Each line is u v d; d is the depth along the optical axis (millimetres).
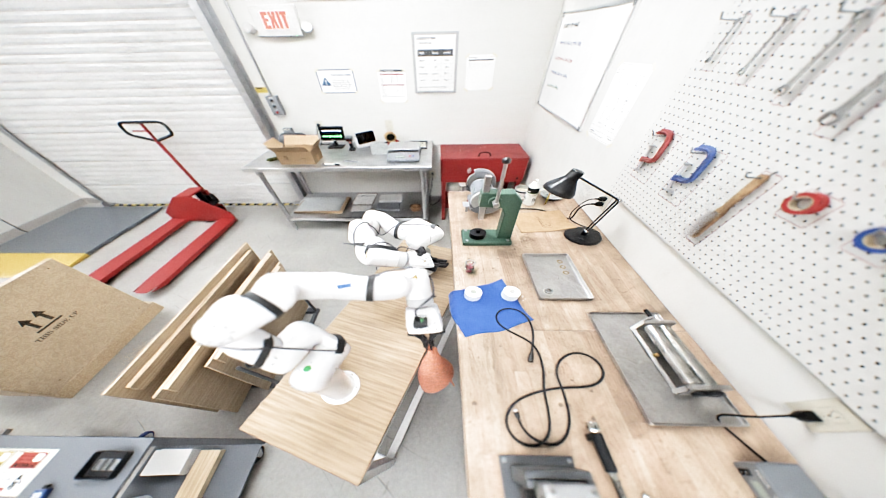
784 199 622
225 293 1371
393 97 2268
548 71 1978
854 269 518
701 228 796
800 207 595
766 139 656
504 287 1055
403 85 2190
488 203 1084
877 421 491
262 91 2242
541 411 705
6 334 1270
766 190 656
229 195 3128
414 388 1510
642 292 1024
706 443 644
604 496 573
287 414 829
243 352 572
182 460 1124
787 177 617
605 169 1327
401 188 3088
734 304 750
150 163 2785
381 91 2230
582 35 1513
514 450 640
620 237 1218
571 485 461
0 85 2202
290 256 2455
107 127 2484
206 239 2563
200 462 1133
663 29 985
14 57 2038
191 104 2304
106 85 2190
